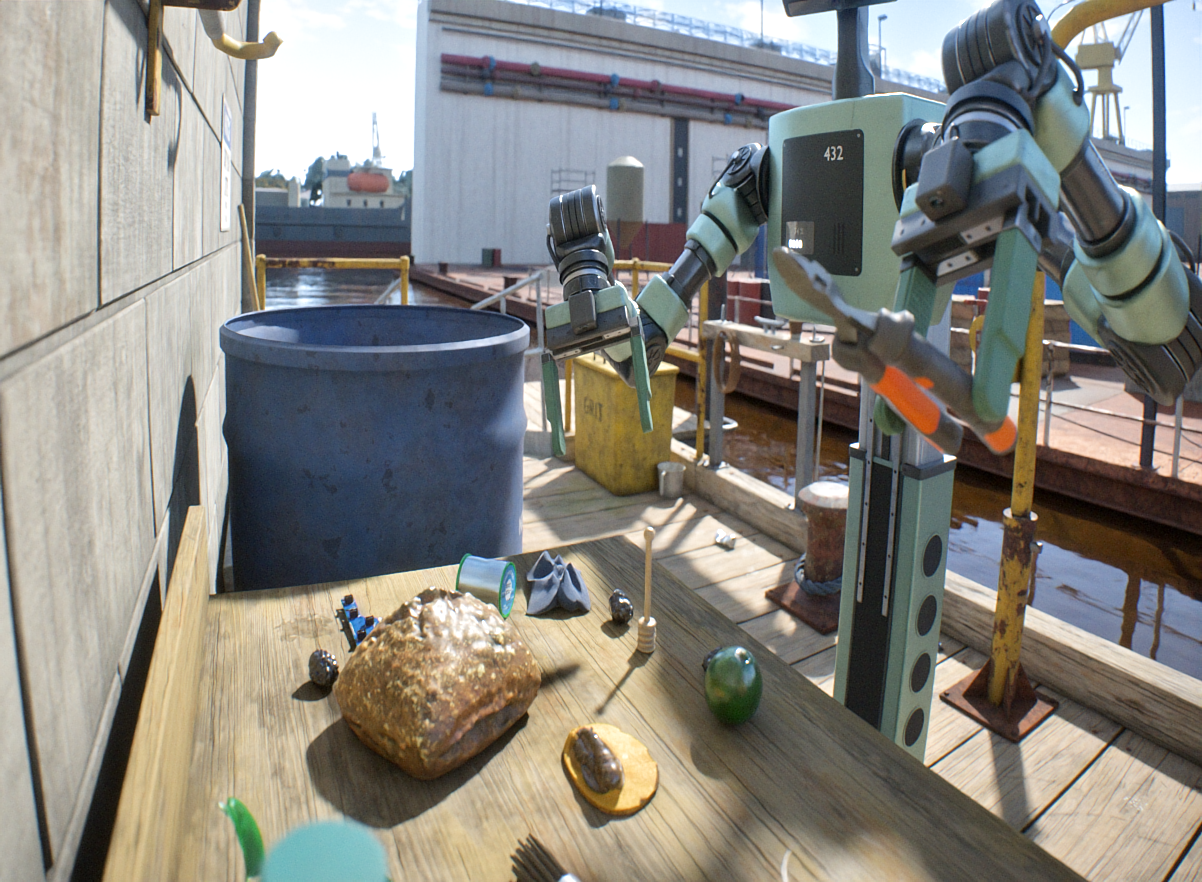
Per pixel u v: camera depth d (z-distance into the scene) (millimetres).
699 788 507
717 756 543
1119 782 1540
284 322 1353
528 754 546
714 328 3863
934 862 412
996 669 1940
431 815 472
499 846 448
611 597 767
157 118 743
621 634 737
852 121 964
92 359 459
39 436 335
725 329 3670
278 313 1337
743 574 3001
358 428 954
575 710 606
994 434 371
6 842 242
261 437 975
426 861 429
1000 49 457
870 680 1119
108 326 512
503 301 5598
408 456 974
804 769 521
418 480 984
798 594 2713
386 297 5115
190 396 1072
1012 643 1912
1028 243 383
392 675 526
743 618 2625
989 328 366
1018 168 386
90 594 419
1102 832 1396
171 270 877
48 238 359
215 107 1551
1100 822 1427
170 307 863
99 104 474
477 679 541
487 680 548
